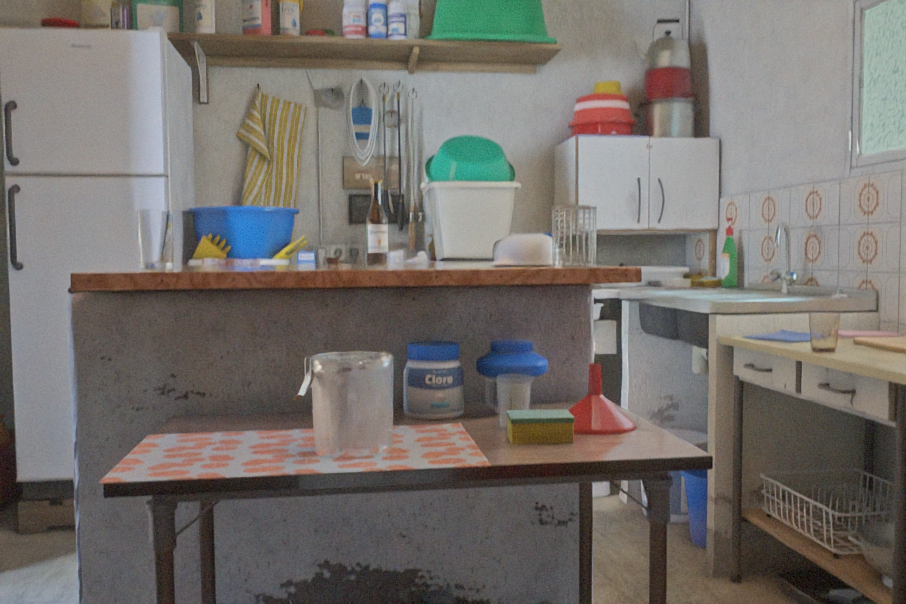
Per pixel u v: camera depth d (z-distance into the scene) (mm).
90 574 1457
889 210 2498
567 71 3838
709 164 3588
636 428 1304
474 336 1531
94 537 1453
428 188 3383
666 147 3554
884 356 1940
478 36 3421
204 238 3146
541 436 1204
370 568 1530
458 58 3676
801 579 2431
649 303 2946
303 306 1482
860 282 2644
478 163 3312
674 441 1213
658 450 1158
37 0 3487
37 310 2903
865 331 2437
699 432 3188
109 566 1460
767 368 2236
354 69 3691
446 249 3328
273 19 3634
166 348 1452
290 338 1483
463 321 1526
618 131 3576
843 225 2730
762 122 3255
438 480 1075
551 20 3812
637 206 3552
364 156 3641
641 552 2739
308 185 3699
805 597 2264
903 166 2439
